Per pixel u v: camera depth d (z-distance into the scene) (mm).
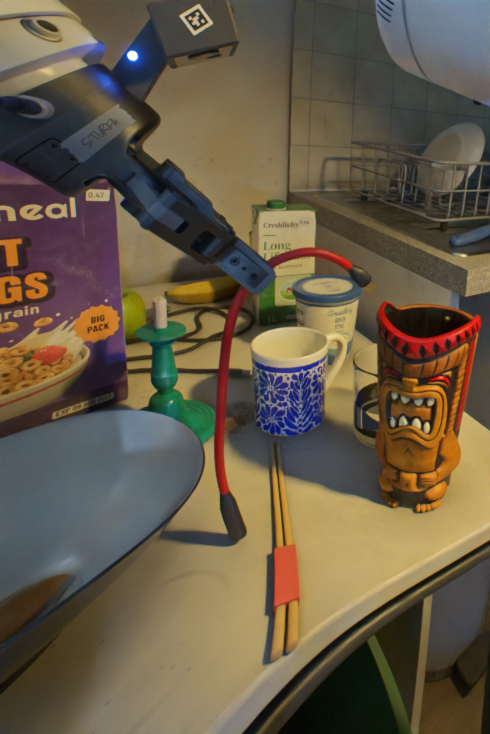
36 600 372
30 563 385
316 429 571
